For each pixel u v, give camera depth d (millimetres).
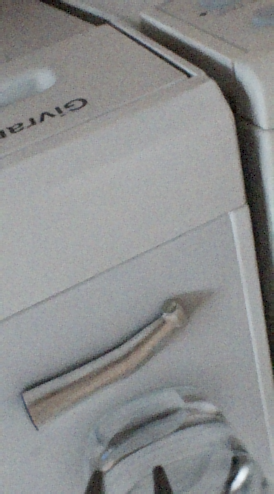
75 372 234
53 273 210
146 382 267
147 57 238
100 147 197
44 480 277
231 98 229
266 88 205
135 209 209
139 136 199
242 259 246
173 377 273
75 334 232
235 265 248
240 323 271
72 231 203
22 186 192
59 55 266
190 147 204
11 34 376
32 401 226
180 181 211
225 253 241
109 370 233
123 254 219
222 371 287
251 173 242
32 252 201
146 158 199
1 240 194
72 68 249
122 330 242
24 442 256
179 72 218
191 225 225
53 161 194
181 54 258
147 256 225
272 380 309
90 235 208
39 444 261
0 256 197
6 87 260
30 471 269
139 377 263
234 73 218
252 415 322
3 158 199
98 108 211
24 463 264
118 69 235
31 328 221
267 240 258
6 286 205
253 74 206
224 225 232
